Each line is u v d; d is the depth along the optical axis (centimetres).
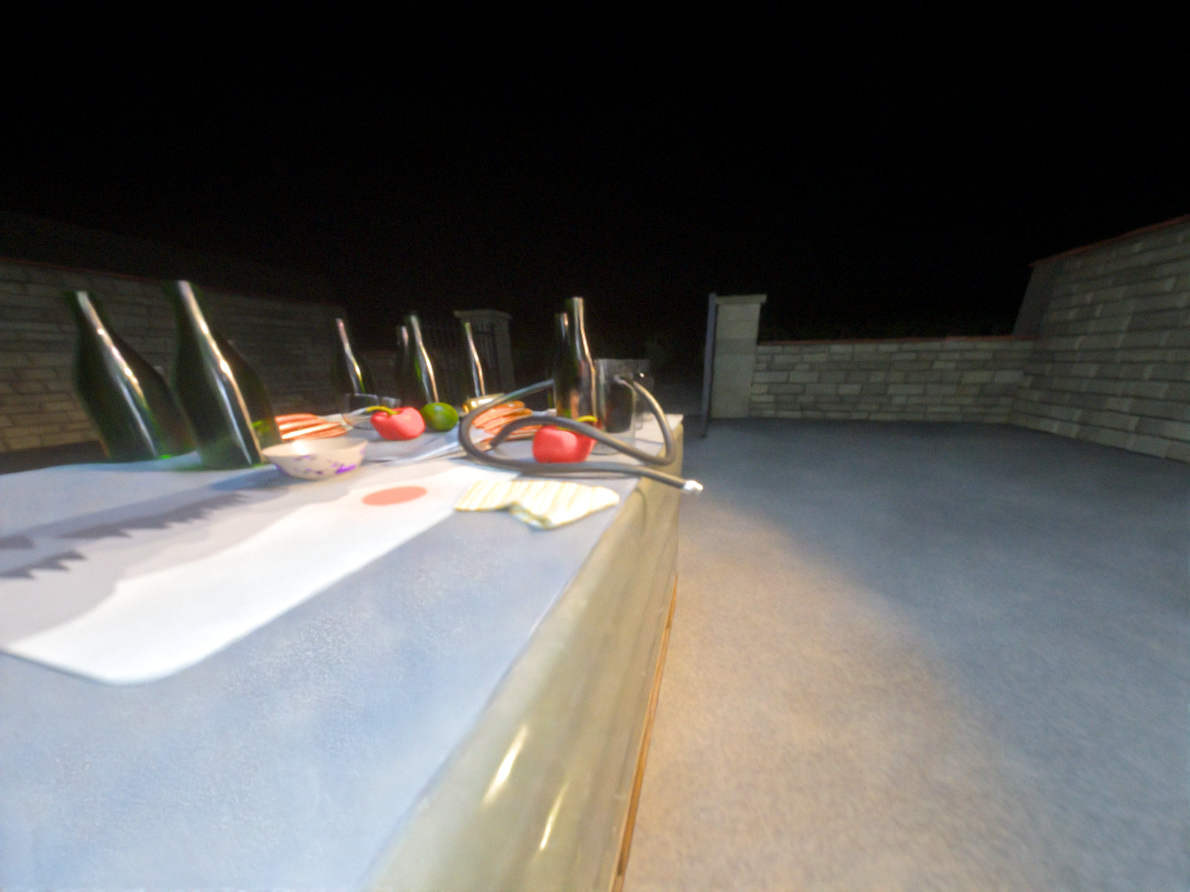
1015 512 179.0
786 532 161.3
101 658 17.6
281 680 16.5
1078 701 80.8
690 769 68.3
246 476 46.3
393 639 18.8
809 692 83.8
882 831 59.0
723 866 55.2
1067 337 347.8
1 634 19.2
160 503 37.5
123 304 395.4
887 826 59.6
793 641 99.0
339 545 28.3
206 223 775.9
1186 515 173.2
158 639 18.7
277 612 20.9
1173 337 265.6
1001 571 130.0
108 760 13.2
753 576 128.9
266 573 24.6
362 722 14.5
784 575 129.3
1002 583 123.1
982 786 65.0
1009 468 249.4
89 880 10.1
